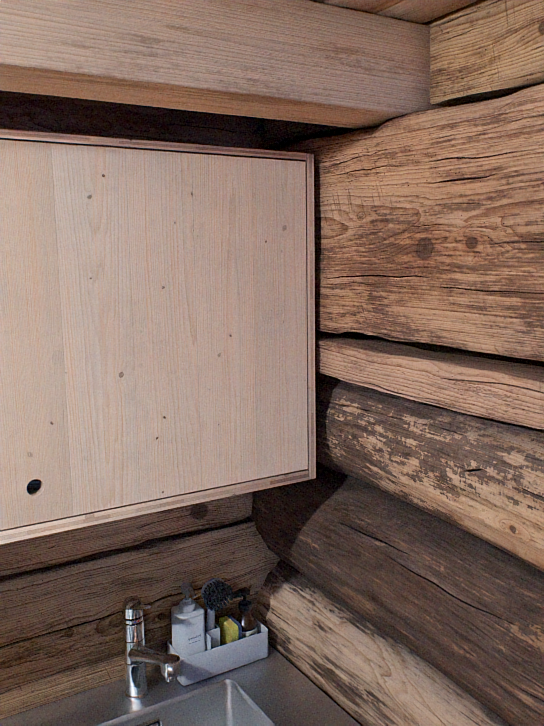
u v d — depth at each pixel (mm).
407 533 1259
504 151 938
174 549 1576
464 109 997
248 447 1292
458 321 1043
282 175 1261
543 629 997
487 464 1045
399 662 1334
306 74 999
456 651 1120
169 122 1457
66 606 1465
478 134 973
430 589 1173
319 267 1339
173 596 1594
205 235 1196
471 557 1150
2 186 1020
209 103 1010
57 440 1106
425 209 1072
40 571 1430
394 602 1250
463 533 1189
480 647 1080
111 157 1097
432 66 1111
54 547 1434
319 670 1523
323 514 1456
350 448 1339
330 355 1330
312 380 1350
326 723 1388
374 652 1395
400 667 1327
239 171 1215
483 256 984
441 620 1148
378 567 1289
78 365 1109
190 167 1168
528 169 908
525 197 916
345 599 1425
